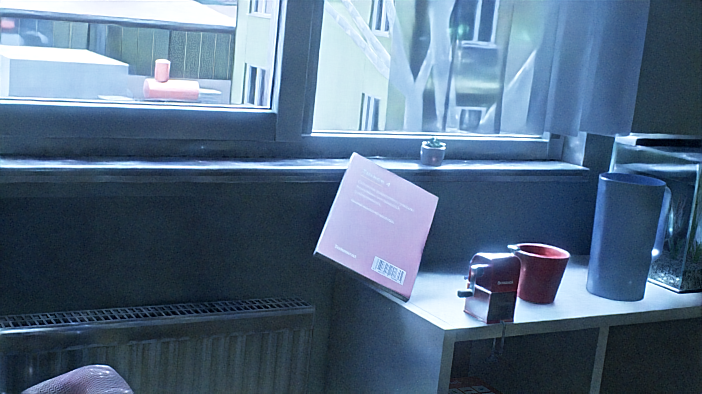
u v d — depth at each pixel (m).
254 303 1.967
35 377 1.732
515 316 1.873
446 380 1.784
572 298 2.033
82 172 1.763
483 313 1.814
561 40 2.117
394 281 1.887
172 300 1.933
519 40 2.047
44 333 1.719
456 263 2.217
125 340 1.795
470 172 2.181
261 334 1.931
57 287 1.817
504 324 1.812
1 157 1.768
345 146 2.130
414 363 1.839
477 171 2.190
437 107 1.942
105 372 1.245
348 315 2.041
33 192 1.759
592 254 2.072
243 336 1.912
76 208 1.803
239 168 1.910
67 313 1.799
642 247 2.026
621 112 2.196
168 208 1.889
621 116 2.198
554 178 2.303
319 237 2.065
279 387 1.979
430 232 2.201
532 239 2.350
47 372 1.740
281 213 2.009
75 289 1.834
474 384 2.135
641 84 2.414
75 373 1.258
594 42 2.187
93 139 1.863
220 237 1.955
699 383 2.208
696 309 2.073
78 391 1.229
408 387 1.856
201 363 1.883
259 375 1.954
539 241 2.362
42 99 1.806
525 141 2.368
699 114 2.534
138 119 1.874
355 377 2.019
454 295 1.969
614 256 2.033
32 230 1.773
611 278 2.042
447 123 2.046
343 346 2.059
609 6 2.166
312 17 2.028
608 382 2.443
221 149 1.993
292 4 1.976
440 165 2.161
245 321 1.906
